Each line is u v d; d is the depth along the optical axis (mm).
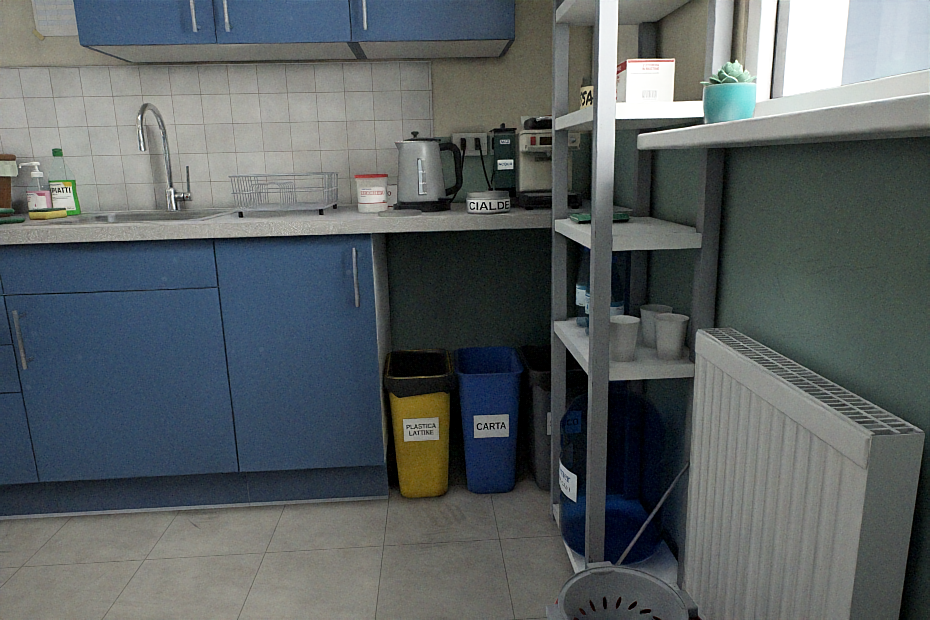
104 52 1994
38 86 2189
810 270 1016
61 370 1832
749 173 1197
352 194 2334
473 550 1768
